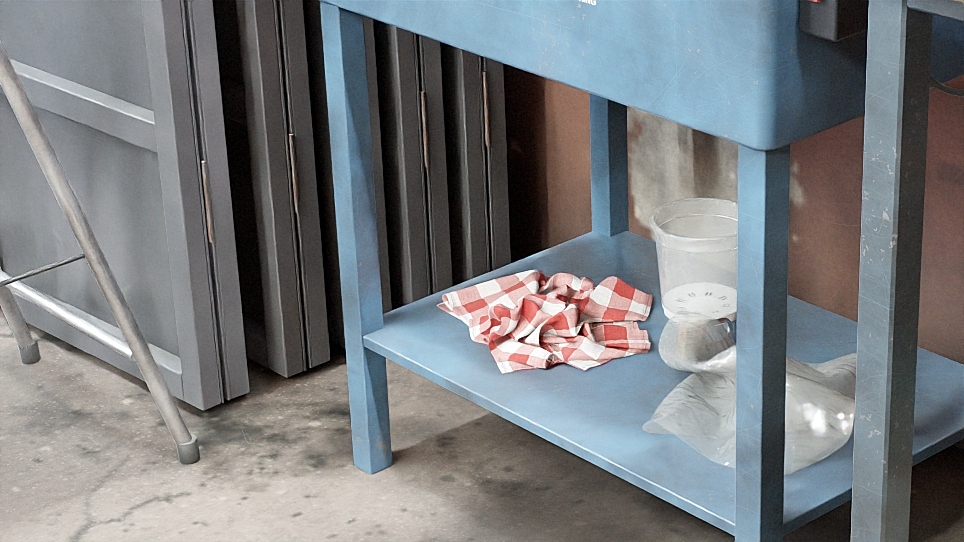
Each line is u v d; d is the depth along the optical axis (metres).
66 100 2.944
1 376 3.097
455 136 3.124
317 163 3.060
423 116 3.040
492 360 2.649
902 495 2.020
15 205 3.191
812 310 2.737
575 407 2.533
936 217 2.715
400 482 2.784
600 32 2.191
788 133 2.078
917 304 1.946
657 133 3.060
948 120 2.654
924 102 1.865
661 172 3.078
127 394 3.032
